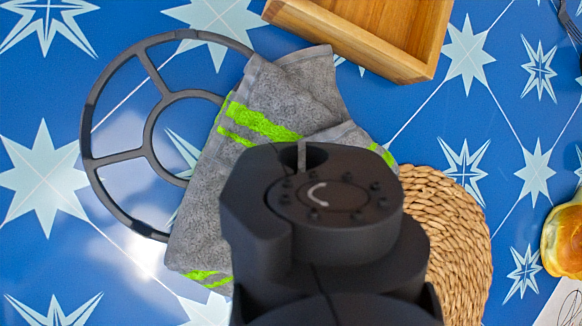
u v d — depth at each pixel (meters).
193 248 0.244
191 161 0.274
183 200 0.256
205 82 0.273
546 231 0.413
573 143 0.433
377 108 0.325
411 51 0.308
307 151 0.179
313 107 0.257
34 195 0.238
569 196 0.438
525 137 0.396
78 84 0.242
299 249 0.094
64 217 0.246
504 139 0.384
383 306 0.074
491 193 0.383
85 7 0.239
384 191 0.111
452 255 0.362
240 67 0.281
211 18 0.270
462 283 0.373
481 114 0.369
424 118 0.343
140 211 0.264
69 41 0.237
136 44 0.249
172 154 0.269
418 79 0.292
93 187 0.248
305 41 0.297
